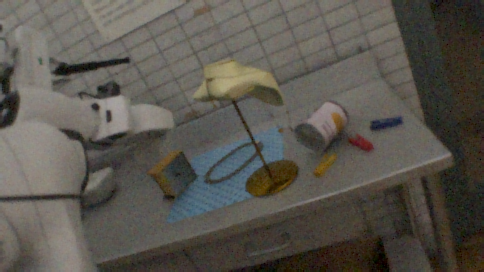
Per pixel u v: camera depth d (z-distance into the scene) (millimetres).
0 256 254
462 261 1289
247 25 1047
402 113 806
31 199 285
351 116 908
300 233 749
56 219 305
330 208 713
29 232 283
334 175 715
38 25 1103
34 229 287
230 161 988
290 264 1287
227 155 1021
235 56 1092
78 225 329
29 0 1068
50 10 1078
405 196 1166
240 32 1058
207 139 1194
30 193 287
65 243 306
